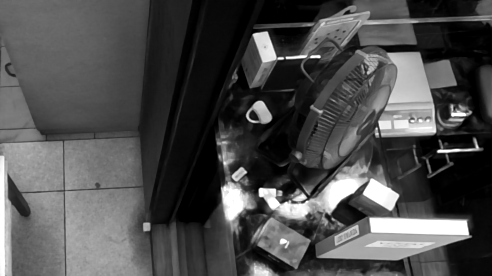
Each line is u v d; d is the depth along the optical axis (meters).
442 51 1.407
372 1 1.174
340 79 0.922
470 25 1.293
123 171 2.201
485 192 1.825
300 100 1.044
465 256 1.946
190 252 1.760
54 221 2.123
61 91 1.876
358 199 1.096
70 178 2.184
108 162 2.212
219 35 0.842
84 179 2.185
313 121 0.944
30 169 2.192
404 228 0.870
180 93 1.024
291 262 1.048
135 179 2.190
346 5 1.183
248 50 1.180
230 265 1.097
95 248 2.091
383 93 0.992
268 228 1.069
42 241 2.095
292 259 1.050
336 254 1.057
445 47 1.388
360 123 0.989
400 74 1.353
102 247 2.093
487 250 1.829
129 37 1.575
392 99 1.329
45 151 2.220
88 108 2.022
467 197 1.919
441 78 1.400
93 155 2.220
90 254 2.083
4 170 1.449
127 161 2.216
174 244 2.099
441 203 2.104
